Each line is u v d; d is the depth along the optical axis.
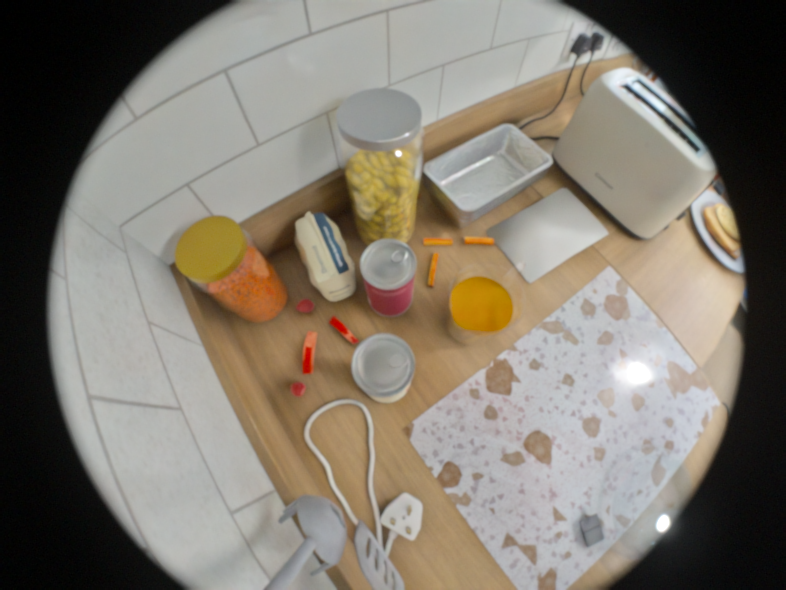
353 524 0.380
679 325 0.474
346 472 0.403
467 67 0.448
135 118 0.245
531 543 0.367
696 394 0.430
